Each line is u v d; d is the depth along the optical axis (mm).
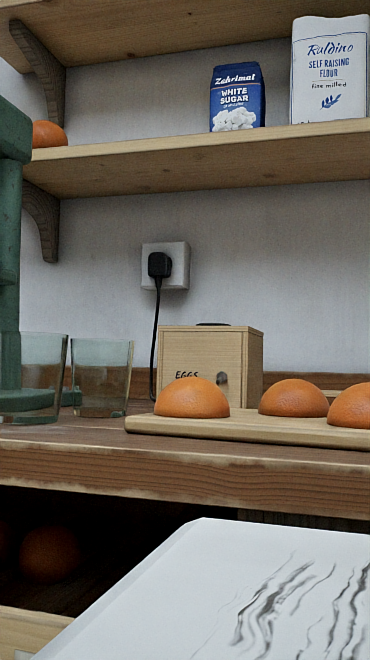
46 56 1101
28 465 442
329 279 996
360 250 984
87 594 676
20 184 829
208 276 1059
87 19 1009
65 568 692
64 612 625
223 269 1052
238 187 1048
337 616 182
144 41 1073
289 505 384
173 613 182
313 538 267
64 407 803
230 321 1041
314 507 379
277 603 192
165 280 1034
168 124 1106
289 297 1013
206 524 286
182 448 427
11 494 1079
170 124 1105
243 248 1044
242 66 933
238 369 761
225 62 1082
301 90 879
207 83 1089
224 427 475
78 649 157
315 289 1001
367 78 867
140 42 1076
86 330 1122
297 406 547
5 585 696
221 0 947
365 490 371
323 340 991
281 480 386
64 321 1138
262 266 1031
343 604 192
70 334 1132
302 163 918
